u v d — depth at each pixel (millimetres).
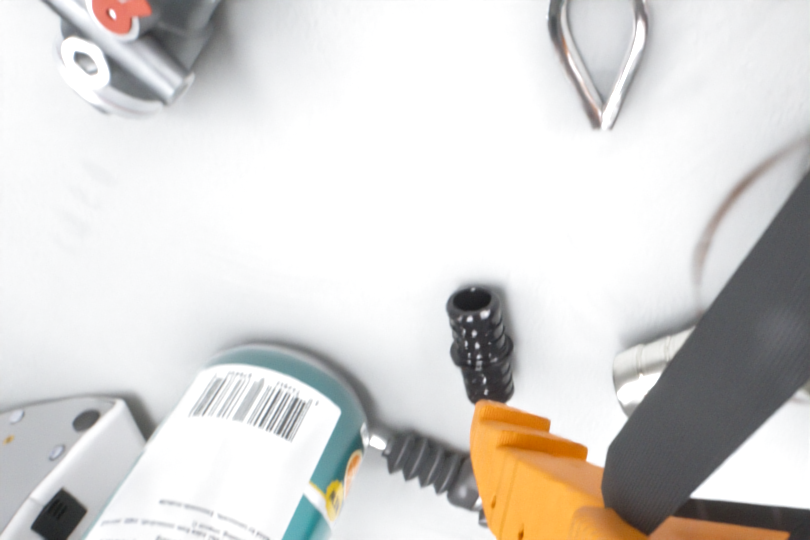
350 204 211
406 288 233
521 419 103
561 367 254
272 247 225
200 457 214
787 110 178
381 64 179
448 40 173
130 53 153
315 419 242
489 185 202
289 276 234
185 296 244
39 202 220
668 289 223
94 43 152
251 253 228
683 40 168
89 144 204
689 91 177
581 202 203
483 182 201
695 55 171
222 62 182
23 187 217
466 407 275
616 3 164
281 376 241
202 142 200
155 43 156
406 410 279
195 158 204
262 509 215
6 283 248
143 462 216
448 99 184
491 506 89
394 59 178
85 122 199
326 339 254
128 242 229
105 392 288
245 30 176
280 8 171
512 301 233
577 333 241
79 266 239
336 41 176
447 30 172
